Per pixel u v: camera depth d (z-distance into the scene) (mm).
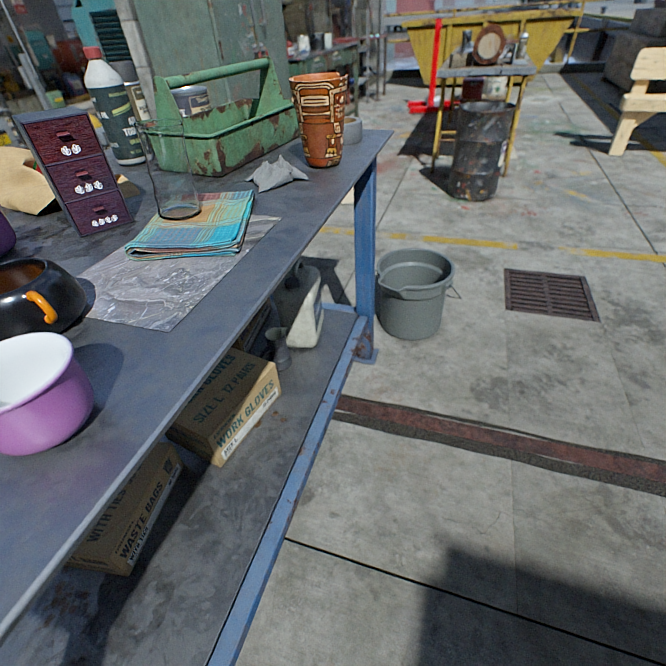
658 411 1314
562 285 1927
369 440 1292
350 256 2280
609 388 1403
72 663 688
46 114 567
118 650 698
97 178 613
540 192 2863
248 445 1018
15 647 712
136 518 803
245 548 820
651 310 1731
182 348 403
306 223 630
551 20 5771
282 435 1036
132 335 425
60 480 292
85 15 3348
